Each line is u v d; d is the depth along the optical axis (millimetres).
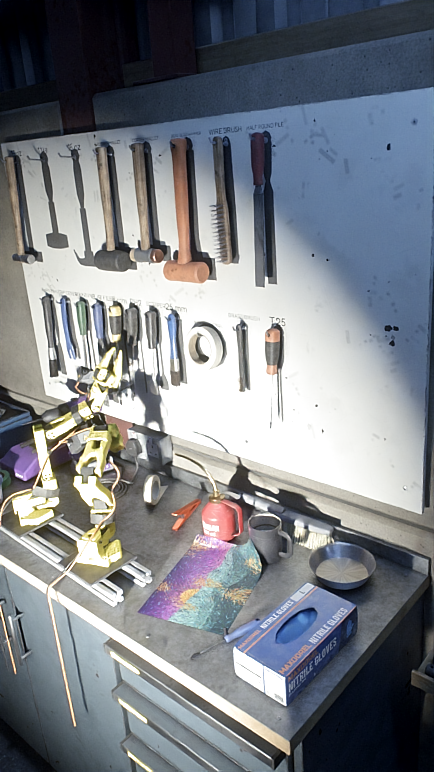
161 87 1532
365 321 1316
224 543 1602
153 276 1703
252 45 1476
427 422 1305
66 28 1685
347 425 1428
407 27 1240
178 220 1511
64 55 1722
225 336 1594
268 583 1451
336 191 1270
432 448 1344
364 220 1249
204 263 1518
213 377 1668
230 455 1771
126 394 1946
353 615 1257
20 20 2104
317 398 1461
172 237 1611
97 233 1802
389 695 1411
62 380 2164
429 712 1575
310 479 1601
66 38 1696
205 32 1641
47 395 2331
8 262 2230
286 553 1503
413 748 1603
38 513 1717
